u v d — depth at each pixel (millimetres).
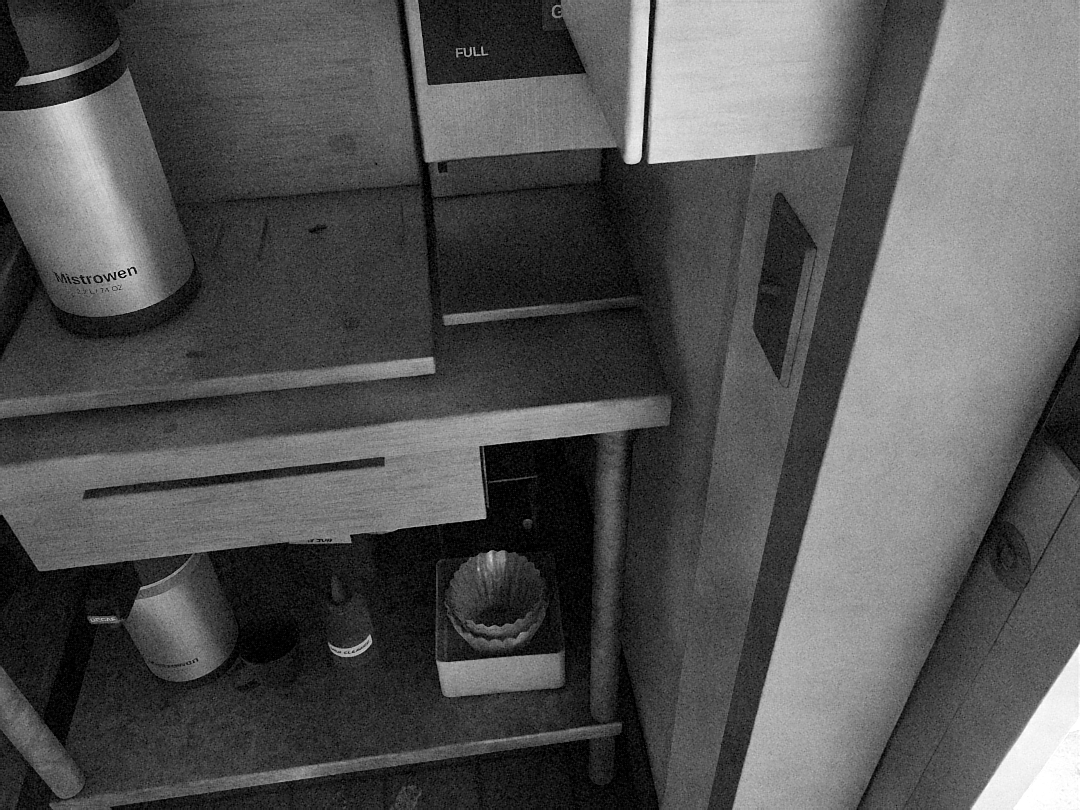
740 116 447
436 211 1095
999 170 423
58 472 838
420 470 941
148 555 972
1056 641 571
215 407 879
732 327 728
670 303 930
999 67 389
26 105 746
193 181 1079
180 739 1340
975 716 677
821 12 418
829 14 420
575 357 922
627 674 1501
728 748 848
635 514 1274
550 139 822
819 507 573
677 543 1020
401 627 1474
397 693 1386
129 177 829
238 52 988
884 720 779
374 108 1048
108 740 1343
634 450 1228
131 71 987
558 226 1063
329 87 1025
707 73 431
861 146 451
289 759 1313
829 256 502
